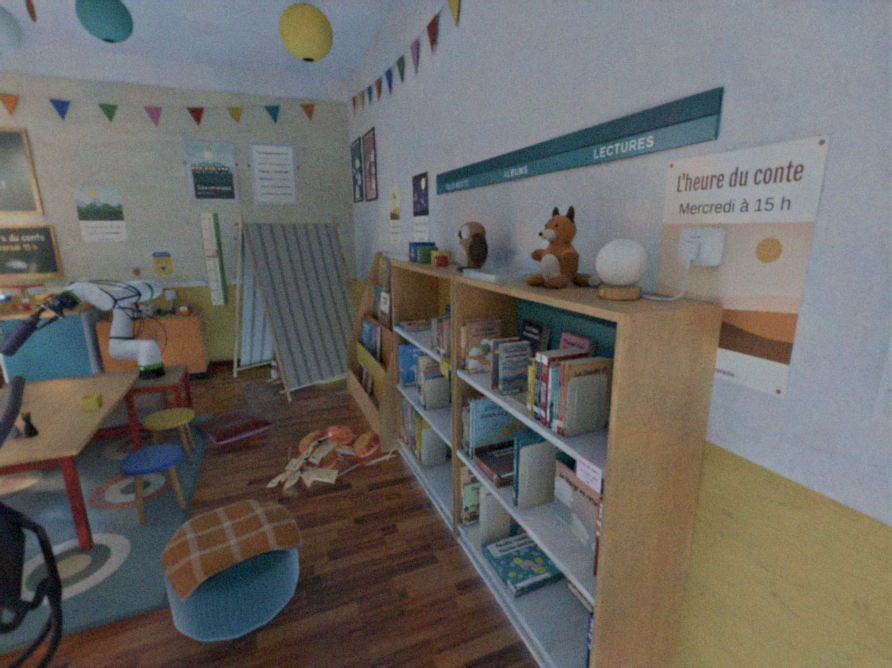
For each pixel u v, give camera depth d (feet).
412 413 8.288
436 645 4.978
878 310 2.583
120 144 13.053
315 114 14.838
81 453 9.361
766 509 3.299
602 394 4.044
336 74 14.231
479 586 5.792
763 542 3.344
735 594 3.599
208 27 10.833
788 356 3.044
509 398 4.888
